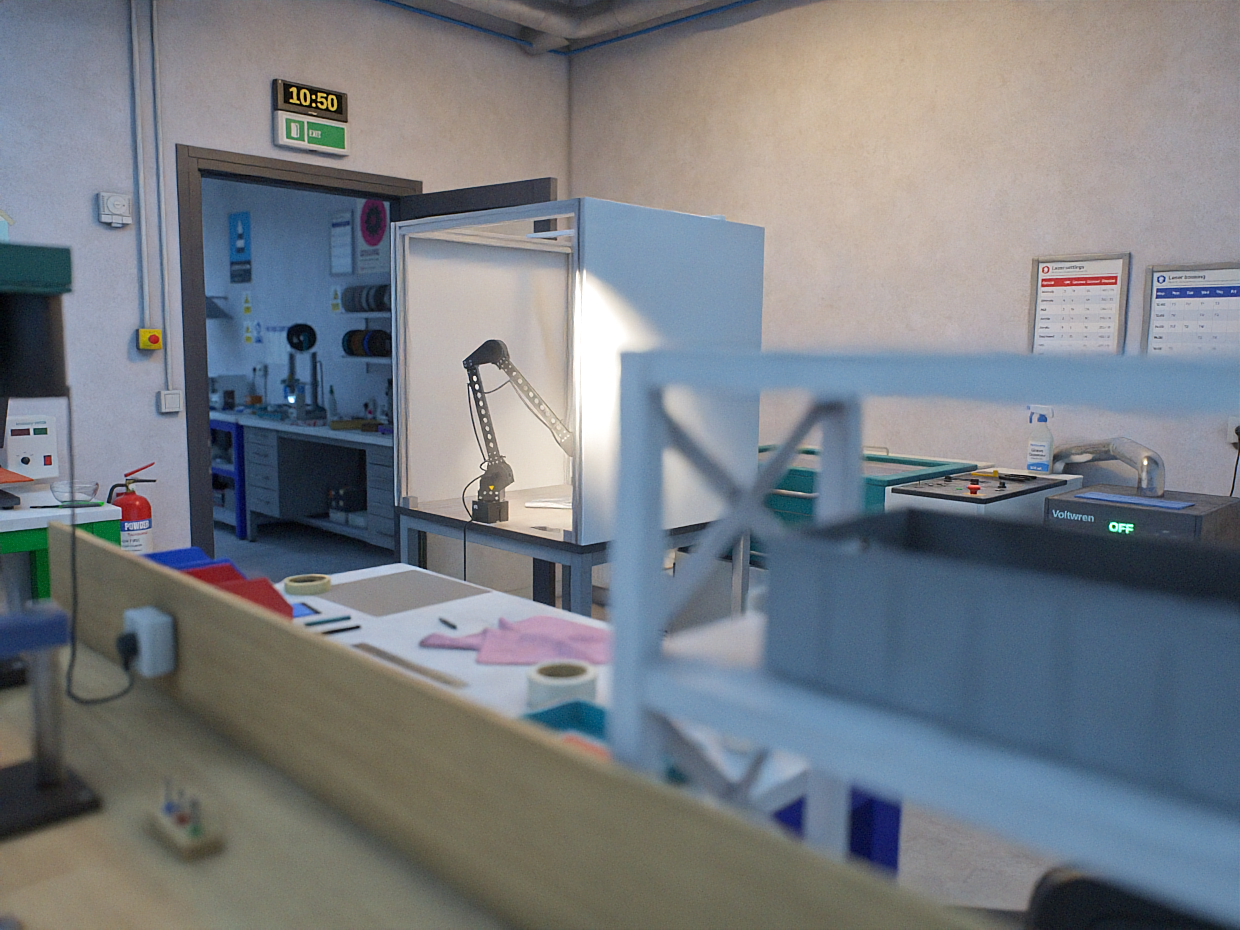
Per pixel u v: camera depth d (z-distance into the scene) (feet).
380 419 22.001
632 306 9.265
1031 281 12.150
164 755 4.251
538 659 5.590
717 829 2.397
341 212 23.342
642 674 2.706
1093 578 2.745
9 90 11.492
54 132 11.864
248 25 13.419
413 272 11.046
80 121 12.054
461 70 15.957
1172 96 10.913
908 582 2.304
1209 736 1.881
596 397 9.023
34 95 11.678
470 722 3.093
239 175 13.659
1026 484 10.889
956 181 12.727
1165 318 11.114
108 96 12.253
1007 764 2.097
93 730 4.511
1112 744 2.008
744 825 2.352
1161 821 1.851
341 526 21.848
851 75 13.672
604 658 5.622
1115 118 11.339
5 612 11.957
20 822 3.541
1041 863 9.119
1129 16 11.156
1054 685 2.082
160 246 12.860
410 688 3.325
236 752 4.292
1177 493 10.352
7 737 4.418
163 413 13.081
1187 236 10.913
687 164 15.854
